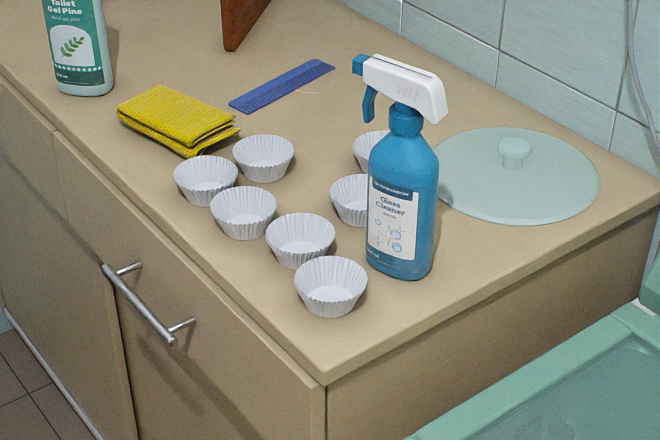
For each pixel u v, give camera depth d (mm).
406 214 996
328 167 1223
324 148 1258
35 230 1705
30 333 2047
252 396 1093
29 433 1999
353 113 1327
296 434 1032
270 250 1091
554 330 1211
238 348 1075
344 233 1116
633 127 1215
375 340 978
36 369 2143
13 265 1944
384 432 1082
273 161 1233
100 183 1249
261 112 1329
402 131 954
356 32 1521
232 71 1420
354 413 1027
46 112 1350
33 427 2012
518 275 1079
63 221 1544
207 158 1187
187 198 1162
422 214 996
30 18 1558
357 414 1032
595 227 1132
